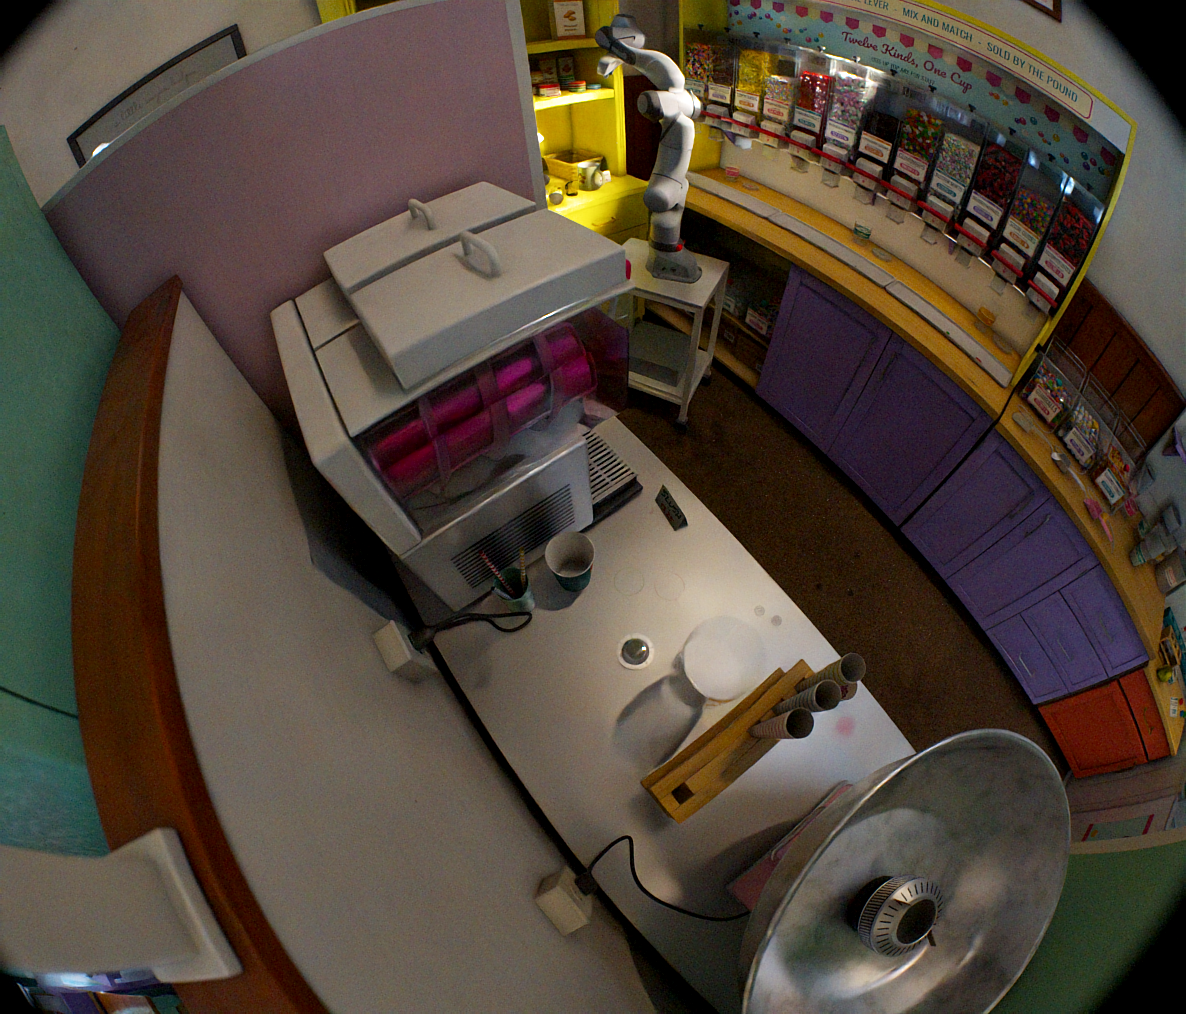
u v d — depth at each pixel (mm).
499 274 485
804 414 1864
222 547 351
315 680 390
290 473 711
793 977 368
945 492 1343
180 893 101
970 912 317
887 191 1110
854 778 684
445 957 227
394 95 485
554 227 541
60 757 135
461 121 585
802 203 1639
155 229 401
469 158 654
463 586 847
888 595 1620
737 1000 478
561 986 306
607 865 669
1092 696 822
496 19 439
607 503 993
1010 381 1042
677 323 2339
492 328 486
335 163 527
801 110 1071
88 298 357
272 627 369
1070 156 414
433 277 503
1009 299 1030
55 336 271
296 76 366
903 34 611
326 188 552
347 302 602
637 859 670
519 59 527
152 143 294
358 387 498
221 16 507
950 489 1314
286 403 808
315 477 883
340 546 787
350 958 156
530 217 565
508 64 527
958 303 1254
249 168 441
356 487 510
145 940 64
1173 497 543
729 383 2237
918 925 325
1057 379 849
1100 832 500
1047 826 277
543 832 757
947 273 1231
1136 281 448
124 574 203
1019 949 169
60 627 196
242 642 302
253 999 85
